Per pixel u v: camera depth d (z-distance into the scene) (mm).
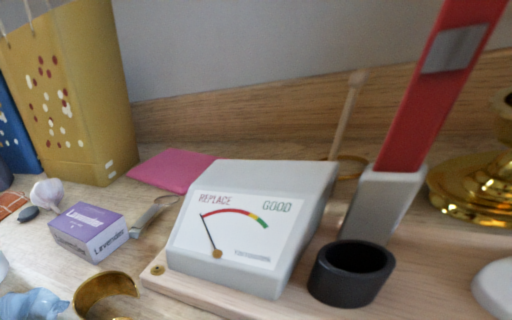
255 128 408
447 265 182
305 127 369
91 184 479
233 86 406
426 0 262
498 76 254
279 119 382
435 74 143
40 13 526
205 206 225
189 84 442
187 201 236
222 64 397
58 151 483
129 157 470
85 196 457
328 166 197
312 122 361
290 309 193
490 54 250
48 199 424
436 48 136
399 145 167
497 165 207
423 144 160
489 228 208
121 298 271
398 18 278
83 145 425
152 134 524
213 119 437
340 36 310
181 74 440
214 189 223
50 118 438
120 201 410
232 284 217
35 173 610
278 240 189
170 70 447
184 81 444
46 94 407
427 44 140
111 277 258
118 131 437
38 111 448
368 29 294
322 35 318
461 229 215
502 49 249
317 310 187
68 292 301
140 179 433
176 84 455
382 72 296
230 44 376
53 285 318
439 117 151
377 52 301
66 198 474
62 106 401
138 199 398
